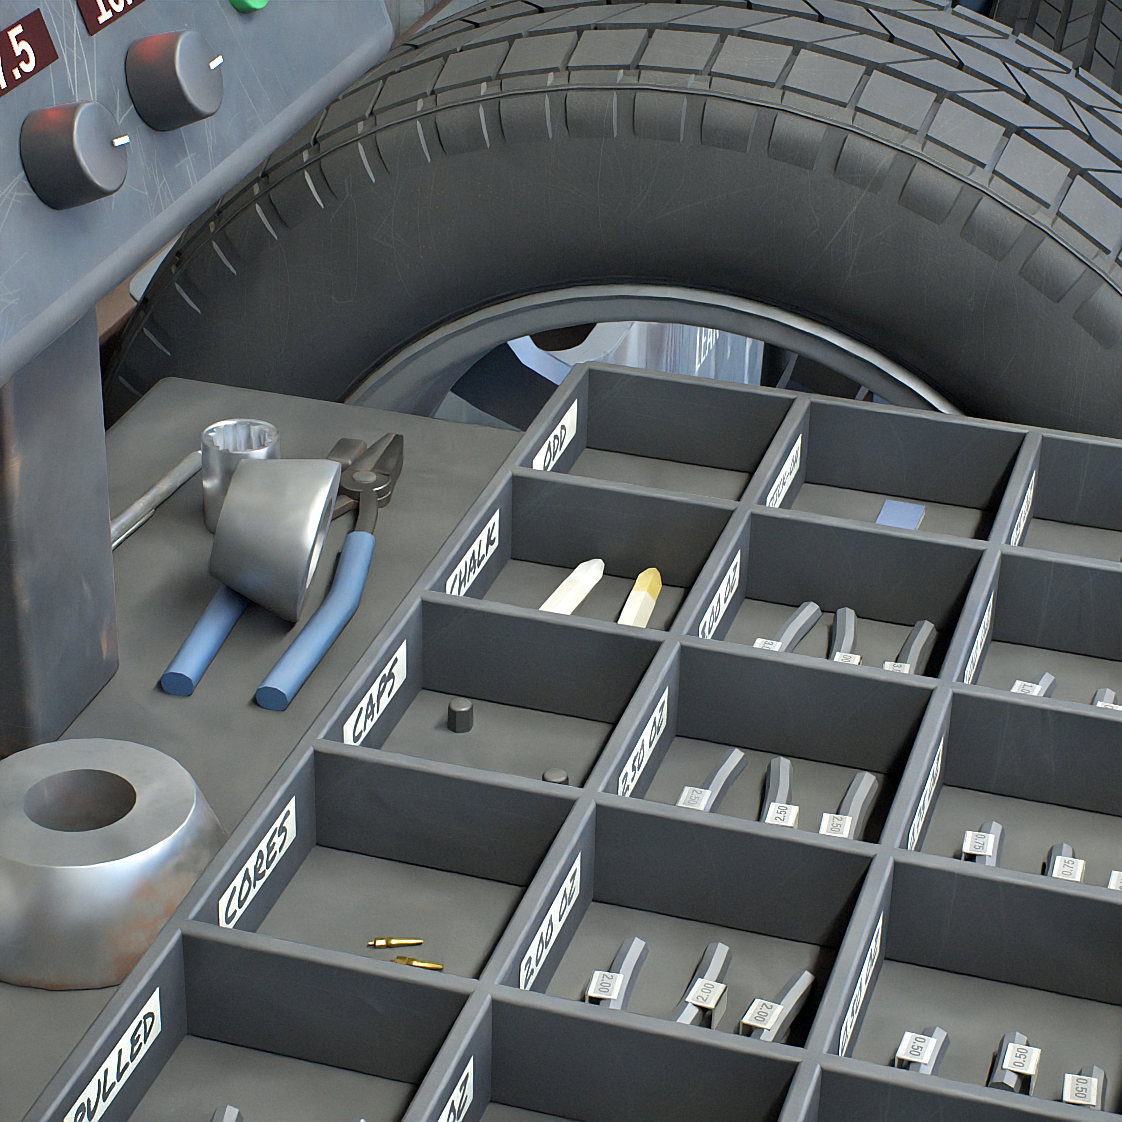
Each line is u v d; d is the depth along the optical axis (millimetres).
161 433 1346
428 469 1318
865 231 1274
